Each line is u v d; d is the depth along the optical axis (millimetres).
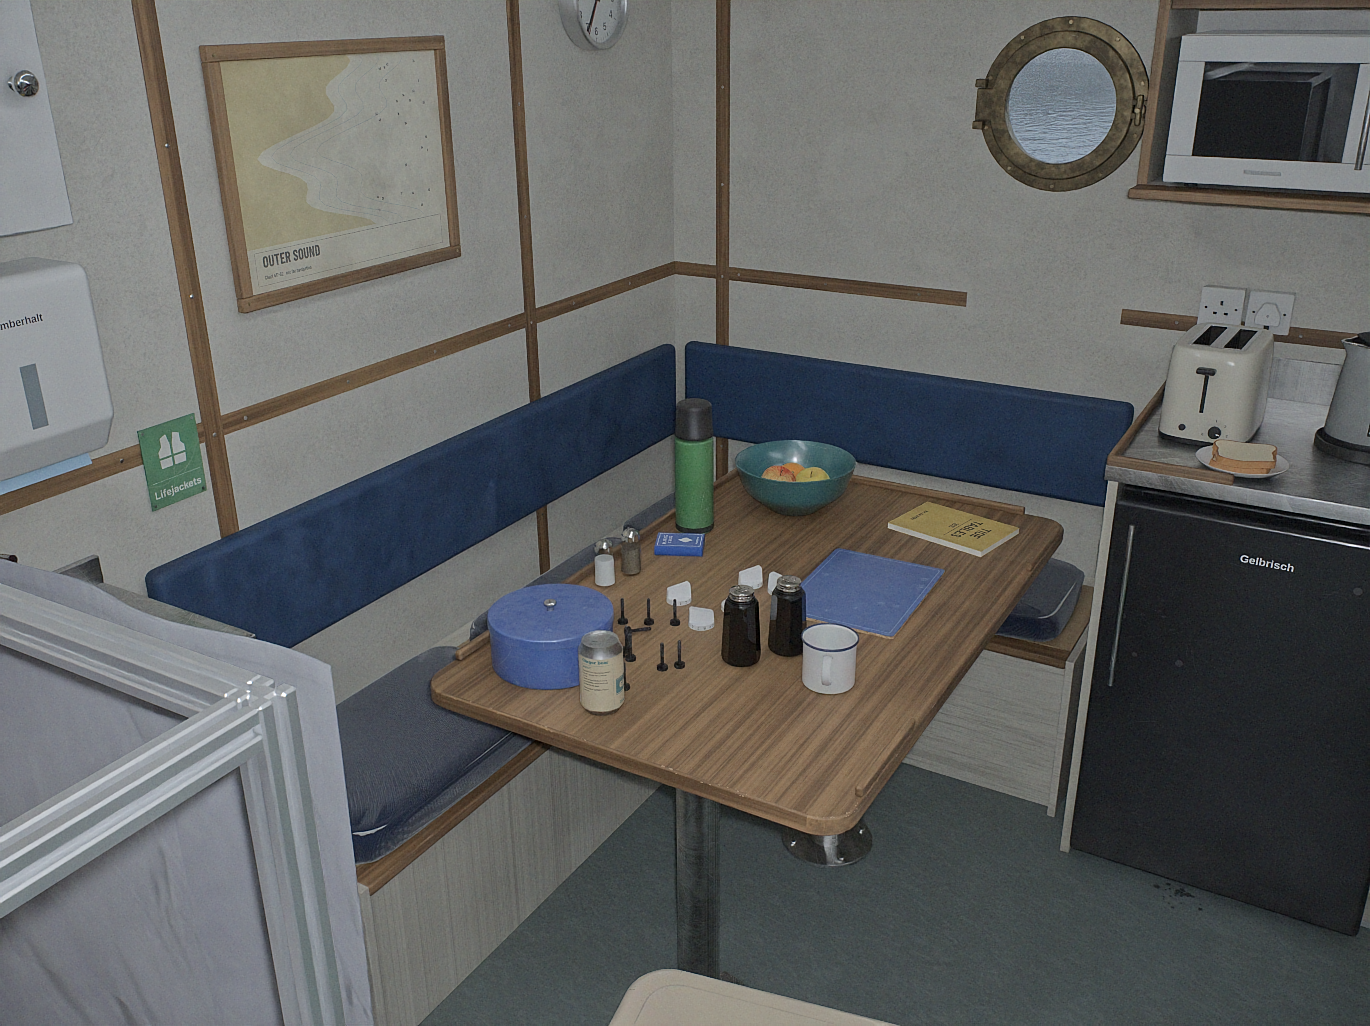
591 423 3031
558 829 2530
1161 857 2502
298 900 535
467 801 2190
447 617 2760
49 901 738
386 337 2427
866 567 2270
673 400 3364
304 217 2174
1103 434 2830
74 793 442
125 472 1971
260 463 2209
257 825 524
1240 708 2314
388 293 2409
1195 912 2483
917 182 2913
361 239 2302
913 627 2064
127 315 1922
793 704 1843
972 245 2895
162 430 2008
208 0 1942
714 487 2639
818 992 2293
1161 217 2663
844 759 1708
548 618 1916
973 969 2343
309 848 535
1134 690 2411
